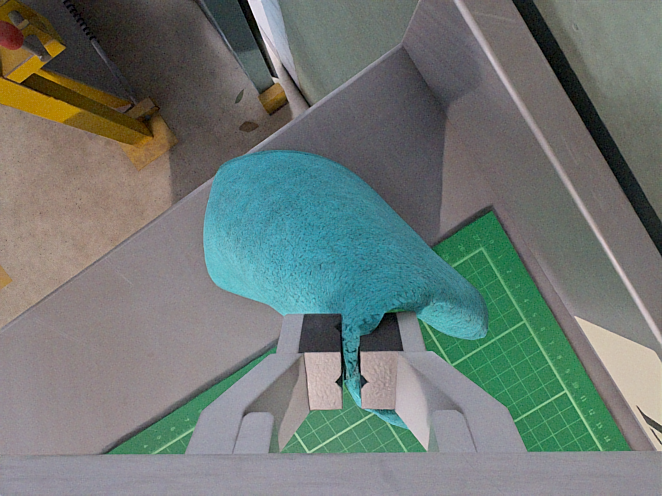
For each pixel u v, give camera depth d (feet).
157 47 3.436
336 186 0.547
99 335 0.756
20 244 3.625
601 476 0.164
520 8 0.532
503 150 0.595
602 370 0.767
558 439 0.774
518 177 0.604
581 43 0.477
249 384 0.255
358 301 0.318
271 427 0.223
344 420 0.768
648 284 0.514
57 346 0.758
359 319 0.301
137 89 3.475
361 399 0.305
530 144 0.519
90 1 3.392
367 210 0.473
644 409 0.699
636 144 0.494
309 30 1.743
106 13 3.403
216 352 0.760
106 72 3.257
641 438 0.783
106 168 3.551
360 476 0.169
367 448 0.775
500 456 0.177
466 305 0.373
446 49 0.566
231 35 2.173
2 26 1.570
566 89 0.546
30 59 1.894
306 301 0.389
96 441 0.780
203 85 3.473
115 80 3.328
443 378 0.252
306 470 0.173
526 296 0.742
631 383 0.682
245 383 0.256
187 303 0.749
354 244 0.393
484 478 0.166
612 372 0.728
